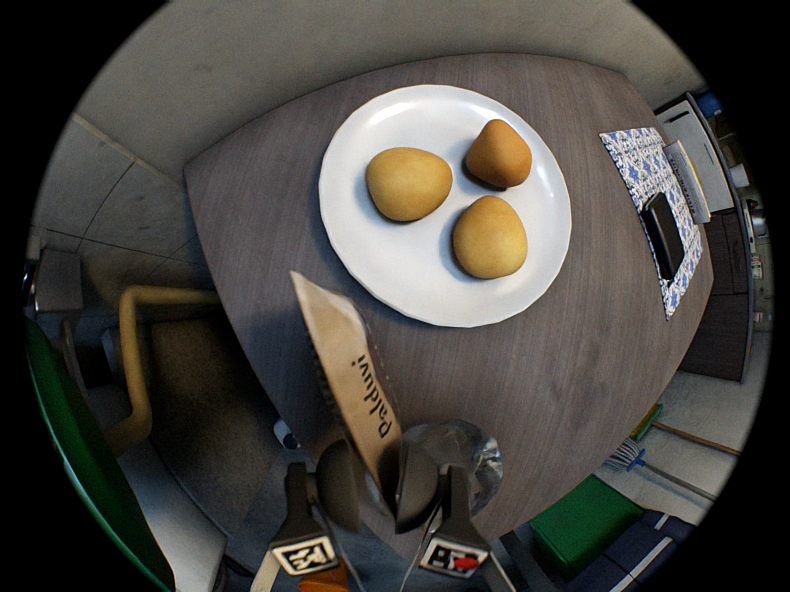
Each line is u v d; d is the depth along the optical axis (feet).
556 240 0.688
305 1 0.288
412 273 0.670
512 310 0.652
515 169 0.577
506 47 0.713
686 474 1.152
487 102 0.660
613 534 1.557
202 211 0.636
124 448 0.411
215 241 0.641
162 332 1.644
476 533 0.189
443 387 0.701
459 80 0.716
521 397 0.724
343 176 0.644
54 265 0.198
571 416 0.746
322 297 0.316
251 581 2.744
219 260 0.643
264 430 2.476
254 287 0.654
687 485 0.850
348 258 0.616
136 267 0.856
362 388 0.320
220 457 1.594
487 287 0.686
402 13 0.450
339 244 0.614
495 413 0.716
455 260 0.692
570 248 0.745
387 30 0.517
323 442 0.668
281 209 0.662
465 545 0.178
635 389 0.785
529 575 0.844
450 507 0.232
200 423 1.607
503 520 0.723
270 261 0.659
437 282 0.676
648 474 2.054
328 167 0.612
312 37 0.445
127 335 0.714
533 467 0.732
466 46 0.684
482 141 0.582
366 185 0.663
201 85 0.388
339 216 0.635
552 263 0.677
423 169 0.561
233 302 0.647
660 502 1.249
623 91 0.837
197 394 1.763
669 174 0.843
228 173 0.644
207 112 0.501
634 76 0.855
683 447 1.732
